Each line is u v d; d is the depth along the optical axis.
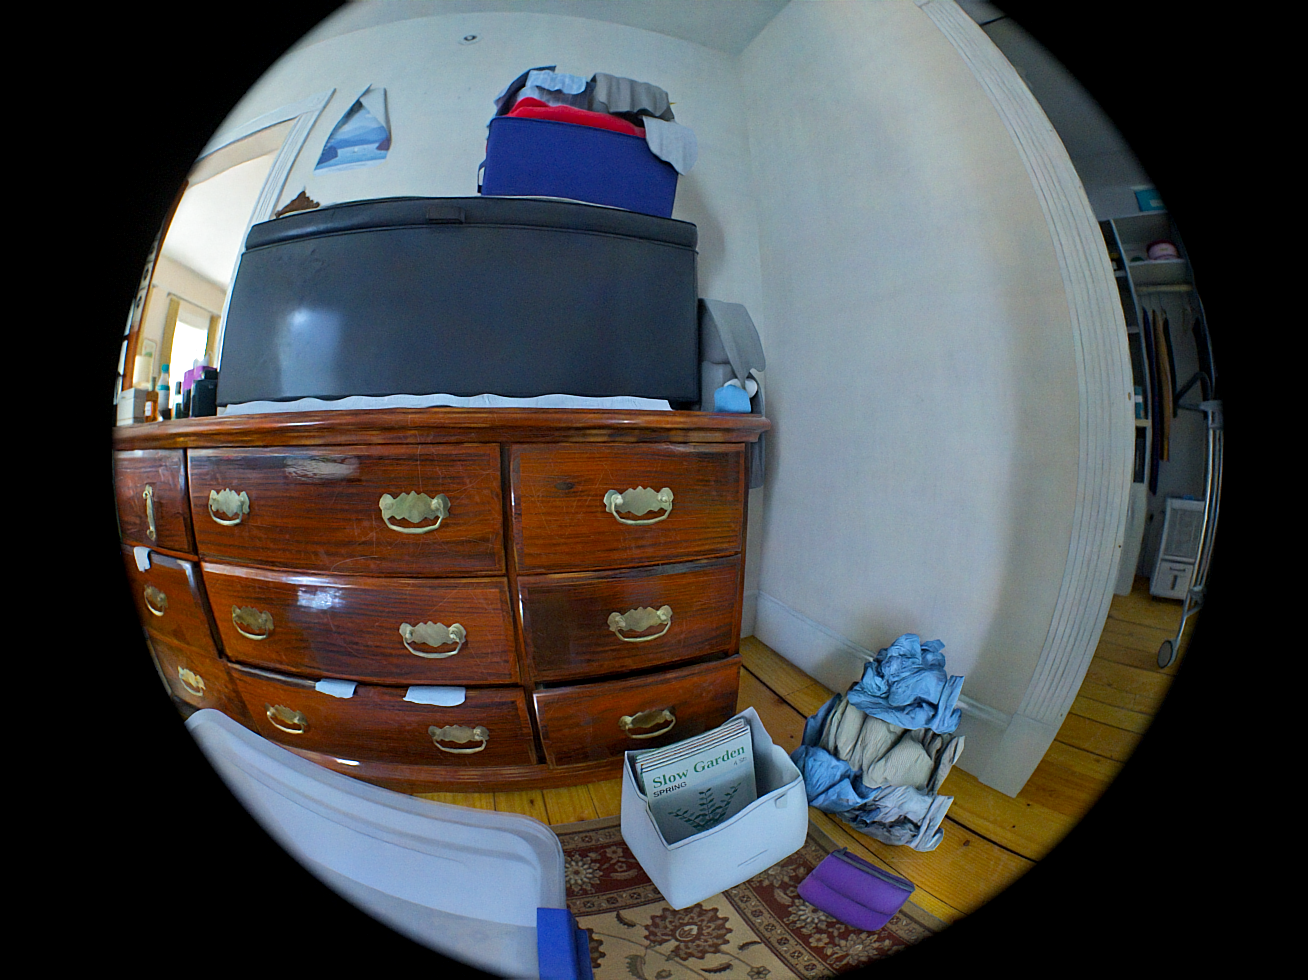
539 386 0.638
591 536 0.611
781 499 1.292
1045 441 0.499
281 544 0.404
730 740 0.537
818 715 0.689
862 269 0.914
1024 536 0.534
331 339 0.485
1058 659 0.392
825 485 1.098
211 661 0.288
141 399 0.229
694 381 0.744
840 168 0.912
